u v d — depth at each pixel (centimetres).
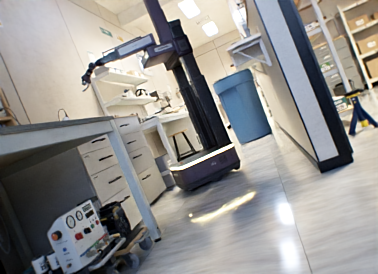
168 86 761.5
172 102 740.6
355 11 536.6
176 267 138.0
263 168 259.3
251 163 301.2
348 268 89.8
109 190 214.2
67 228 118.9
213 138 291.6
